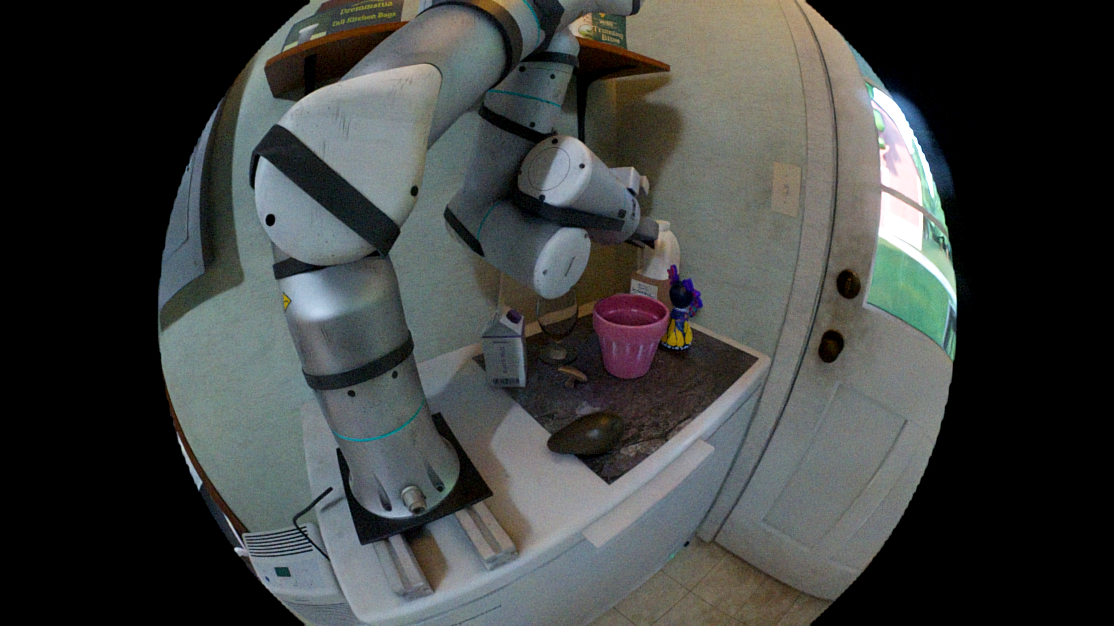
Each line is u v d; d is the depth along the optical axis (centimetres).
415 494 33.1
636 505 42.8
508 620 41.6
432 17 17.6
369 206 18.2
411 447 33.6
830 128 45.0
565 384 63.1
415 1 46.4
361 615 22.5
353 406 28.2
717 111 67.0
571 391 63.5
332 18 28.2
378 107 16.3
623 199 45.6
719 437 63.6
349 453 31.1
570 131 84.7
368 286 27.0
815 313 63.6
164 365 28.1
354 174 17.0
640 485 45.2
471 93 22.6
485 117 39.6
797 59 43.5
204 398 44.0
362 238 18.8
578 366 70.6
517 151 41.0
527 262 41.2
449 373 69.4
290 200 14.6
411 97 17.6
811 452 70.5
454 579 30.8
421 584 26.6
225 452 49.3
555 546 37.2
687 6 57.1
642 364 64.3
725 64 59.3
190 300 38.0
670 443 50.8
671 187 85.9
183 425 35.2
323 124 14.3
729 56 57.3
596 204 40.8
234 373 50.6
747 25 48.2
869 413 54.6
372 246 19.7
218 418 47.7
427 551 34.0
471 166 43.6
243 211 44.0
